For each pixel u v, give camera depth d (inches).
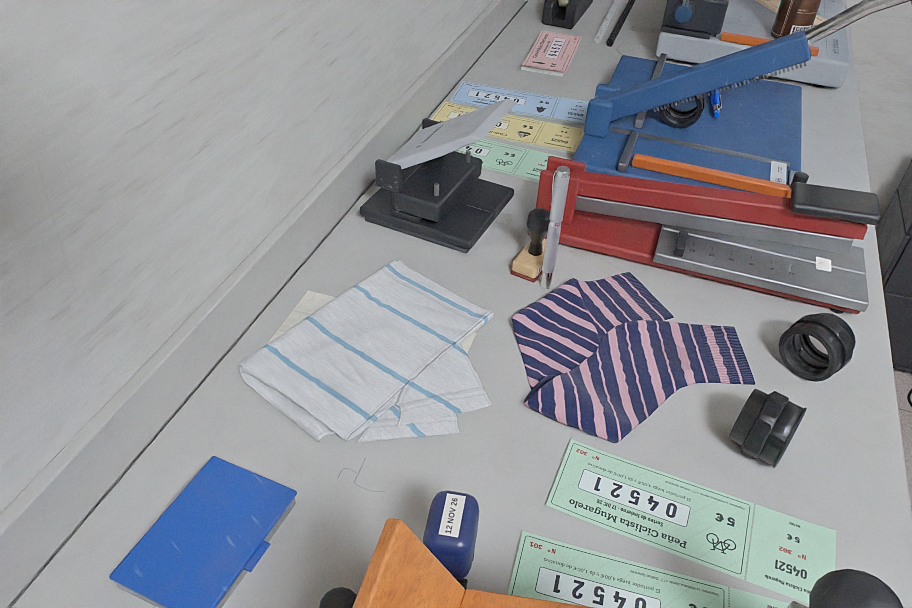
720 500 23.04
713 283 31.20
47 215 18.13
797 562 21.54
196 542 20.52
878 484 23.78
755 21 49.32
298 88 28.05
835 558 21.64
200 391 25.47
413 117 39.07
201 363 25.46
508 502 22.66
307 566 20.79
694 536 22.04
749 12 50.57
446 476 23.28
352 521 21.93
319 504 22.32
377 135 35.08
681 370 27.12
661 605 20.36
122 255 21.07
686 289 30.82
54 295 19.01
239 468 22.43
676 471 23.81
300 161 29.65
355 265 31.06
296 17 26.65
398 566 13.71
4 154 16.54
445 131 31.54
